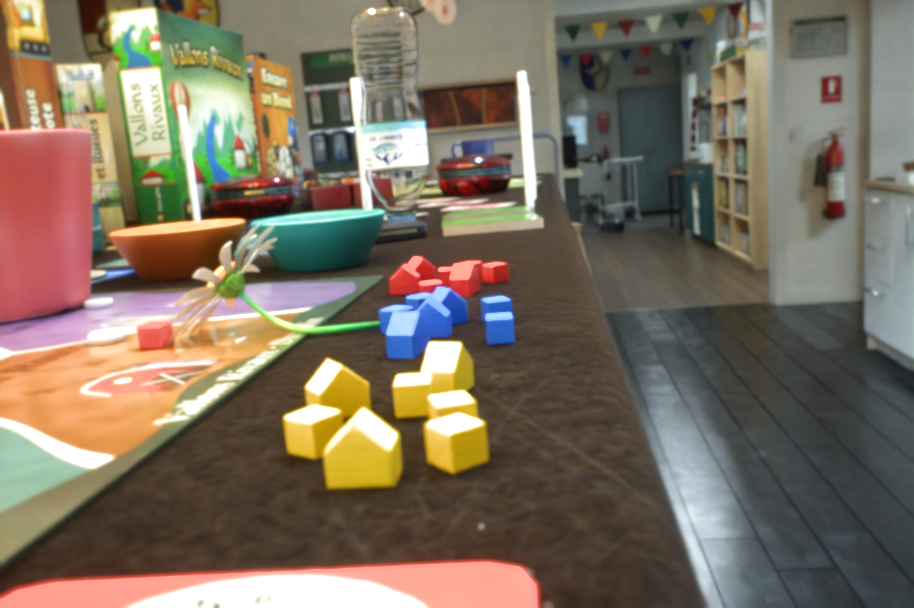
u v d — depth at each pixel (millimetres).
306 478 192
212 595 133
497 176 1353
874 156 5489
